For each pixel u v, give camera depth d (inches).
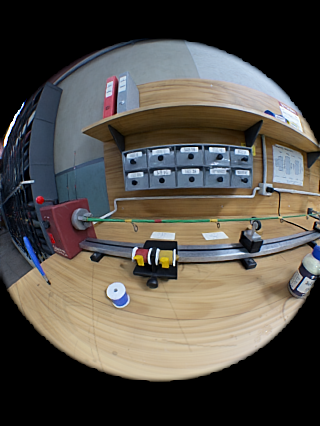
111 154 21.08
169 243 10.20
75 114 19.52
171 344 2.88
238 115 10.36
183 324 4.00
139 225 19.45
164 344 2.91
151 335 3.46
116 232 16.85
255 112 8.32
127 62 12.35
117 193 23.50
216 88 12.59
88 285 6.60
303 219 11.86
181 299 5.75
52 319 2.70
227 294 5.34
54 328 2.16
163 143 18.82
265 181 16.11
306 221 10.64
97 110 18.72
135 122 14.61
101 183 24.35
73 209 10.40
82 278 7.20
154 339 3.22
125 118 12.95
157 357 2.17
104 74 14.29
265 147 14.01
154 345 2.86
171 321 4.28
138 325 4.05
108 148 20.76
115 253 9.88
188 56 9.80
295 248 6.48
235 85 10.94
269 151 14.51
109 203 24.62
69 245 9.41
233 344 1.99
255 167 16.50
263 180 16.48
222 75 10.92
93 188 25.16
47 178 23.71
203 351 2.18
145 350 2.56
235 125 13.53
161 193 21.81
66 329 2.56
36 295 3.73
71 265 8.56
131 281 7.52
